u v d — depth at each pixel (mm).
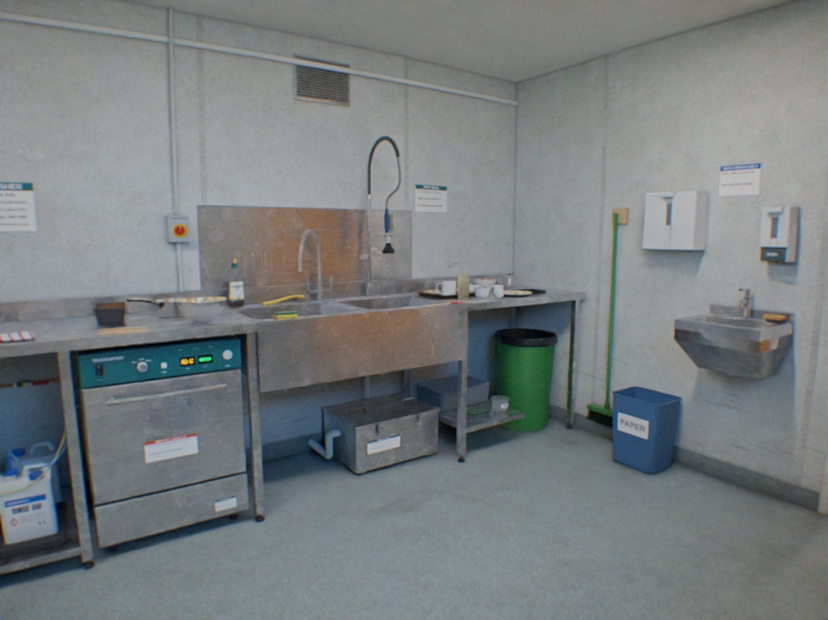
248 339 2237
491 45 3011
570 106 3387
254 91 2745
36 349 1789
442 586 1920
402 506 2509
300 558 2087
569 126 3408
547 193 3608
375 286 3217
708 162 2694
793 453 2456
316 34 2839
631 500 2547
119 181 2444
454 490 2670
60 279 2353
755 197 2519
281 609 1788
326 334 2420
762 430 2571
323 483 2741
